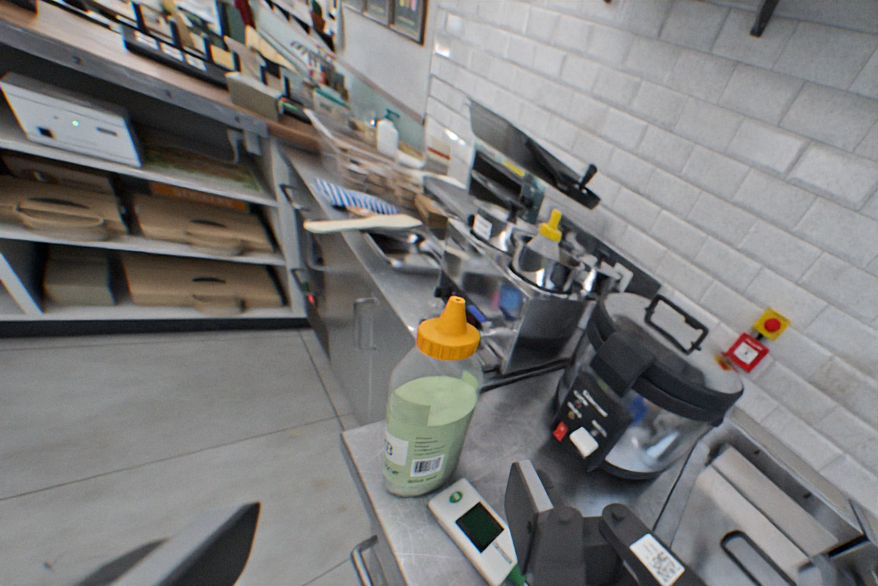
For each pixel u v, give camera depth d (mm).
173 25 754
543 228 432
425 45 1296
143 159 743
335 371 963
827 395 632
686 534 415
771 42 581
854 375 594
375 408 739
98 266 828
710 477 569
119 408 731
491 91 1092
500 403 438
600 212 894
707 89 663
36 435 631
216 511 56
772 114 600
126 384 774
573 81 871
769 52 585
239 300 989
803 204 595
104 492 617
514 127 635
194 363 895
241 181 894
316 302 940
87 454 646
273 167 853
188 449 736
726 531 464
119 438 690
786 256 628
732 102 638
